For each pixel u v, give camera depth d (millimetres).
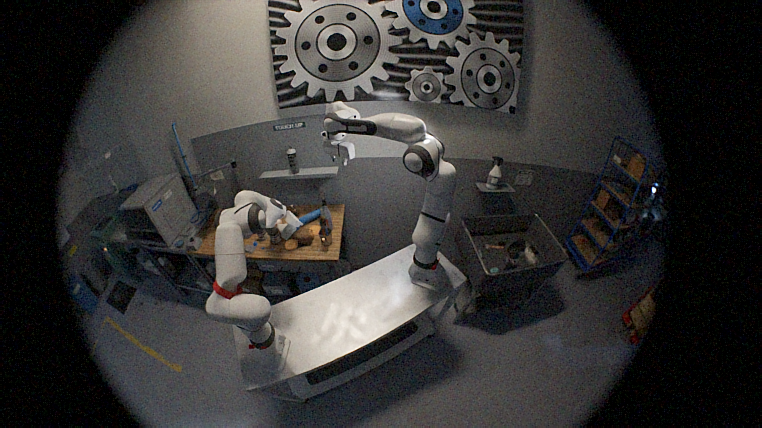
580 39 637
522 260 1436
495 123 1248
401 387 1265
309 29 893
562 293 1651
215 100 1133
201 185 1280
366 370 1246
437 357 1438
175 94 1038
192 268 1898
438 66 1026
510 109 1141
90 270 1288
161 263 1650
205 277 1514
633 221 1110
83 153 1062
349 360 1223
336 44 962
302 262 1268
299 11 811
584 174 1416
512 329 1502
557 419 623
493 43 876
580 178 1452
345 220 1739
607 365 723
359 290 1028
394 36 928
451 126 1294
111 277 1779
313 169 1467
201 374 1180
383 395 1222
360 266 2202
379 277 1088
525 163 1422
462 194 1636
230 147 1361
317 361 735
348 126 778
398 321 881
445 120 1270
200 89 1061
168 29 680
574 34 634
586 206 1593
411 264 1084
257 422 956
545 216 1781
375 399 1198
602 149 1199
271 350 687
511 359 1271
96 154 1150
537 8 624
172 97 1046
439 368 1357
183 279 1760
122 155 1259
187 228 1493
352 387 1285
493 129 1278
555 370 1021
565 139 1231
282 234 1388
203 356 1332
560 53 794
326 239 1281
